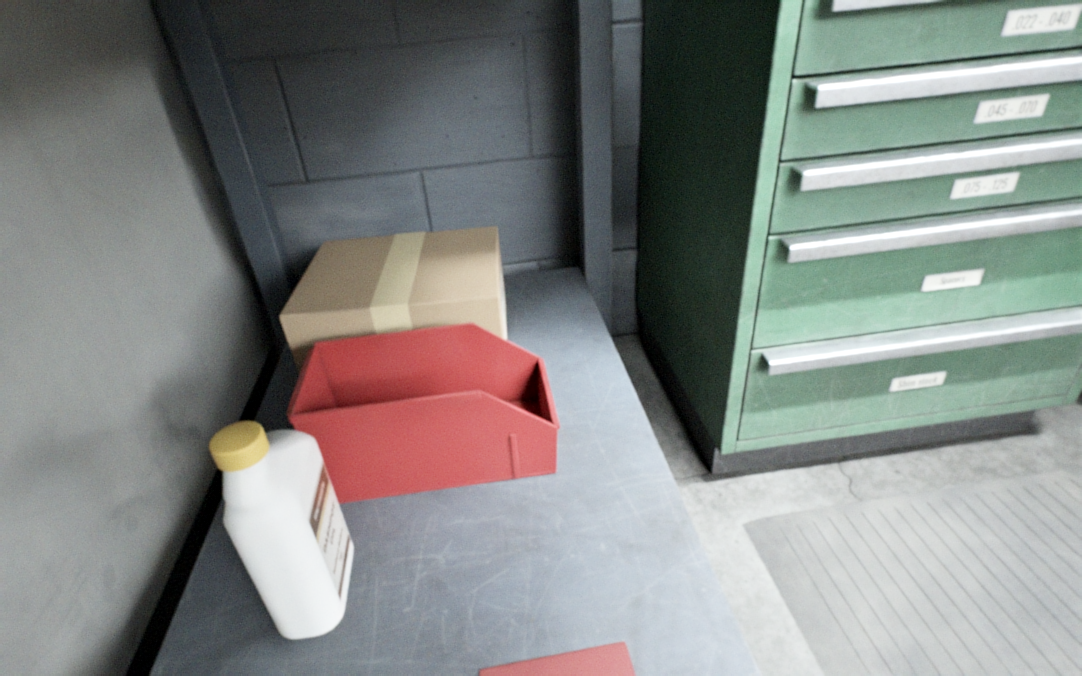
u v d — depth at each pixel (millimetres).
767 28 608
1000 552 805
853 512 878
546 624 537
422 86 1018
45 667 553
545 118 1071
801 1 580
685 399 1059
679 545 598
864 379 848
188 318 902
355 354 734
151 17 905
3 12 606
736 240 743
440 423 633
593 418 769
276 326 1079
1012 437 992
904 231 703
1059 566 782
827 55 609
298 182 1077
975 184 705
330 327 776
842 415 880
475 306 770
